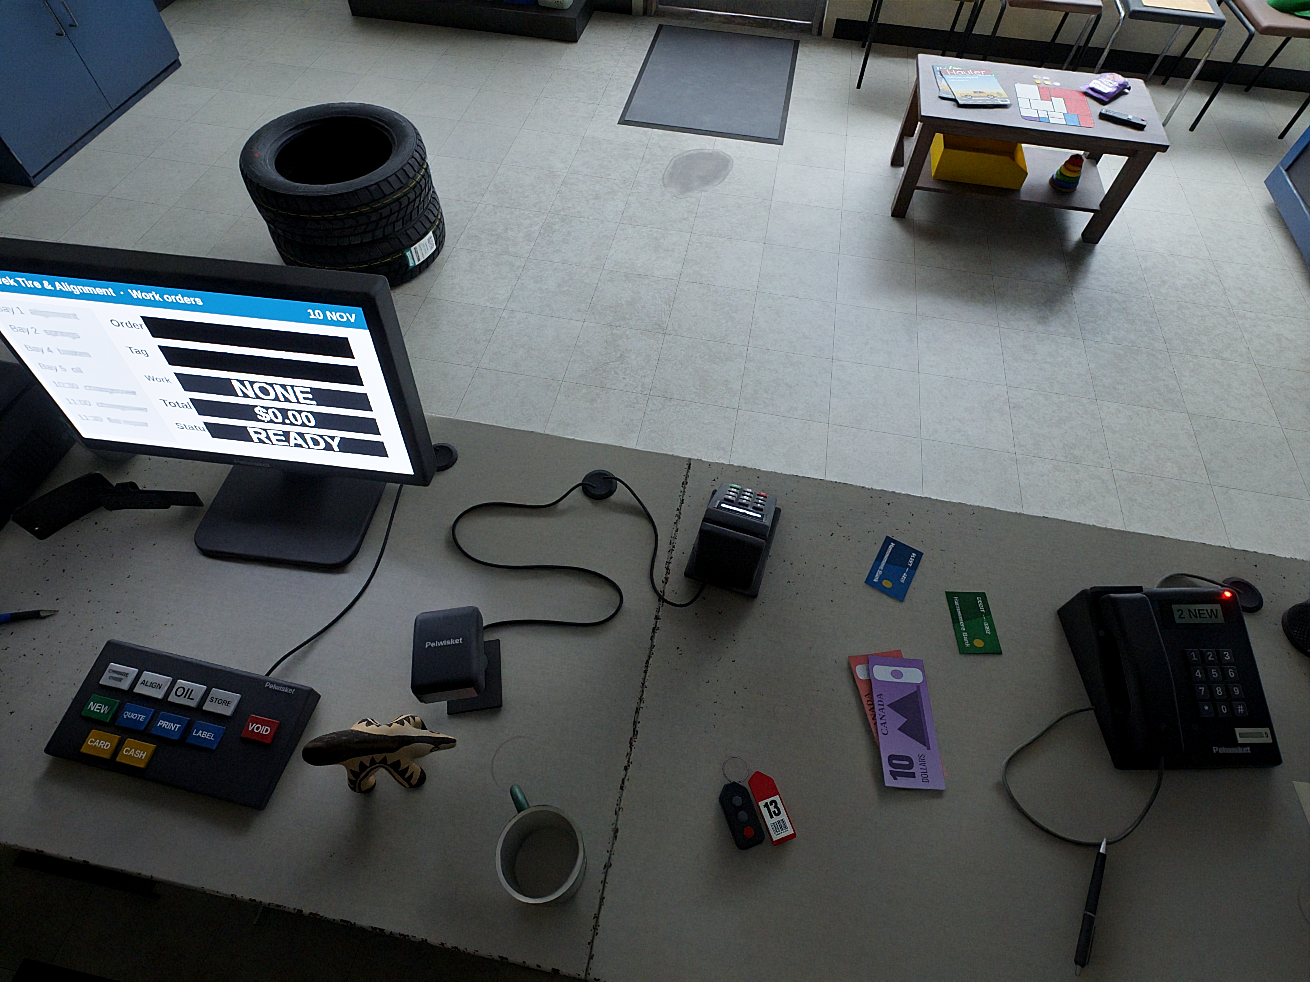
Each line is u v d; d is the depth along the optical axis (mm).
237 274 663
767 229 2899
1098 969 689
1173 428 2345
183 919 1488
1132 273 2803
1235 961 696
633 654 858
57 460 982
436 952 1467
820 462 2223
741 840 733
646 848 738
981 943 698
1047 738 814
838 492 1003
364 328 677
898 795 775
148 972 1434
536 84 3520
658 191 3030
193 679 793
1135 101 2702
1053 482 2204
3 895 1503
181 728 765
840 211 2984
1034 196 2845
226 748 759
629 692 831
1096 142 2566
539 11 3719
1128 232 2957
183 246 2734
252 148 2408
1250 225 3010
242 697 783
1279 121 3519
